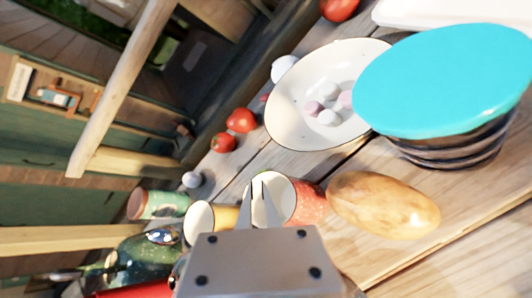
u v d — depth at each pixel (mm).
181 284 99
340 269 255
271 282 97
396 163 248
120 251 454
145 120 2423
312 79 351
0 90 1721
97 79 1959
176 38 3572
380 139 268
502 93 90
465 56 102
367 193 199
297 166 342
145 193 460
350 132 289
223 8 1965
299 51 422
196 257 115
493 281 175
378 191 196
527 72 87
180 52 3548
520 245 171
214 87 2300
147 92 2455
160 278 438
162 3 411
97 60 2494
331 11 337
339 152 301
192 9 1855
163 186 2430
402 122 113
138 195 471
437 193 216
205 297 92
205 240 127
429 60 112
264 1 1882
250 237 128
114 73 525
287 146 304
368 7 341
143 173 718
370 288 231
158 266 442
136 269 425
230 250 118
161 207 474
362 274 239
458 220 200
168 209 486
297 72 348
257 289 94
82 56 2329
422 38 118
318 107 314
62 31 2772
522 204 178
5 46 1567
